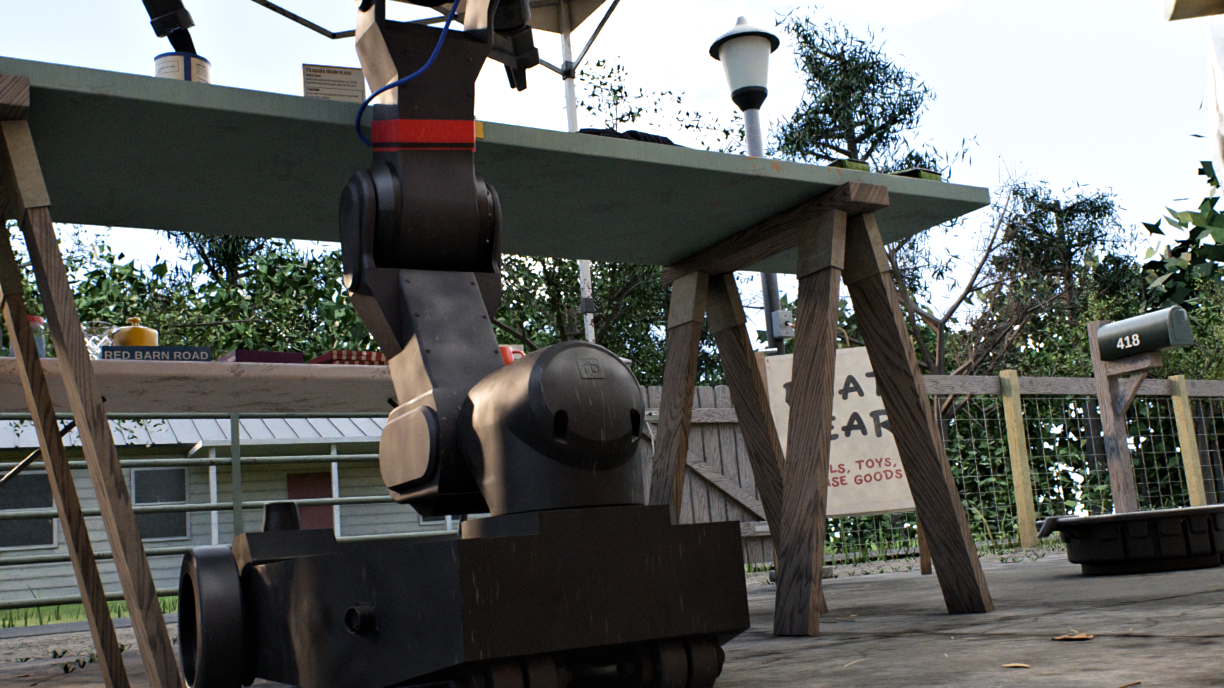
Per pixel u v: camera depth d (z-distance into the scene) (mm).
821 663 1383
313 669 1139
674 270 2448
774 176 1944
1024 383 8904
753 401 2420
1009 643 1435
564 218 2071
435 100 1480
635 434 1116
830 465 4095
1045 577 3246
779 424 4182
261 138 1591
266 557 1393
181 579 1454
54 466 1717
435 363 1371
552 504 1073
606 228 2154
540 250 2265
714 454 7211
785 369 4263
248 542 1406
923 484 2077
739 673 1347
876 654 1436
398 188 1447
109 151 1592
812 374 1967
